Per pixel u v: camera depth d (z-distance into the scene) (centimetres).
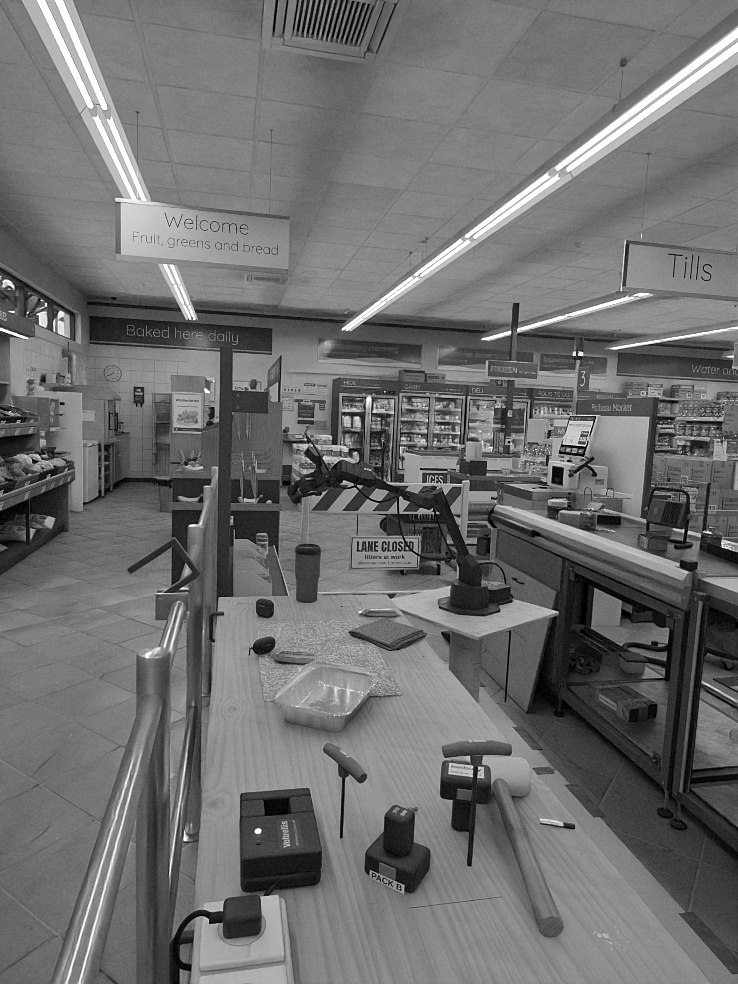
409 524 546.6
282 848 79.5
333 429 1190.5
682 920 176.5
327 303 1058.7
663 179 474.0
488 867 84.9
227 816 93.3
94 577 505.1
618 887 82.2
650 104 307.3
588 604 379.6
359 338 1214.8
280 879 78.8
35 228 678.8
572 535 280.9
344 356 1211.9
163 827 93.9
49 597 448.0
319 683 139.0
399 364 1235.3
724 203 518.5
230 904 67.6
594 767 254.5
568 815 97.0
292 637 168.4
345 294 974.1
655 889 188.0
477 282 851.3
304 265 795.8
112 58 340.7
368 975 67.7
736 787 217.5
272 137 429.9
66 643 363.0
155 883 94.0
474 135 414.3
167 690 92.1
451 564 603.0
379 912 76.4
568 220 578.0
